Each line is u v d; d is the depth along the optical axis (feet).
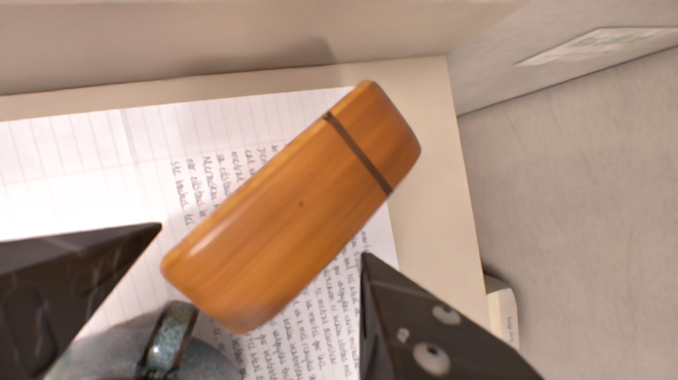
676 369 1.969
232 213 0.224
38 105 0.428
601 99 2.034
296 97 0.571
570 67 1.632
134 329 0.415
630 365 2.244
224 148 0.524
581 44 1.096
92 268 0.235
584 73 2.009
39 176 0.428
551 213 2.579
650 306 2.039
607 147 2.069
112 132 0.461
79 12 0.283
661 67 1.709
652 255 1.965
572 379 2.747
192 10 0.322
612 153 2.050
